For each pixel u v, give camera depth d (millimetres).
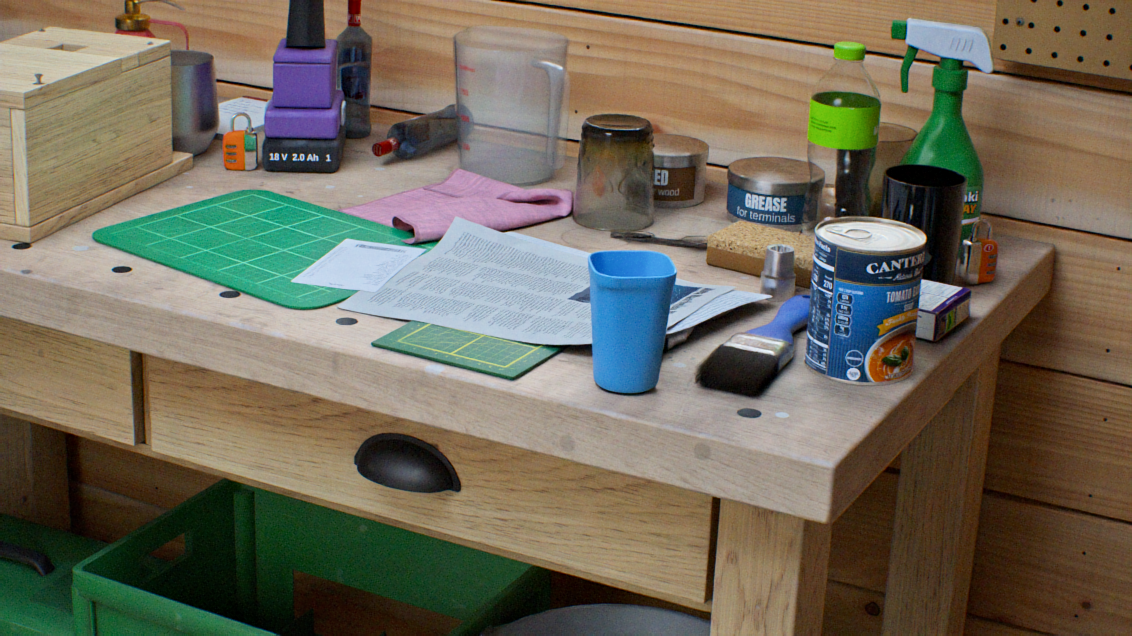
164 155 2030
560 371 1588
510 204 1955
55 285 1746
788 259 1754
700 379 1575
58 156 1854
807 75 2034
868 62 1999
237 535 2249
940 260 1756
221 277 1758
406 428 1680
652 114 2130
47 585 2151
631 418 1508
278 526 2238
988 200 1982
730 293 1755
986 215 1991
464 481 1668
